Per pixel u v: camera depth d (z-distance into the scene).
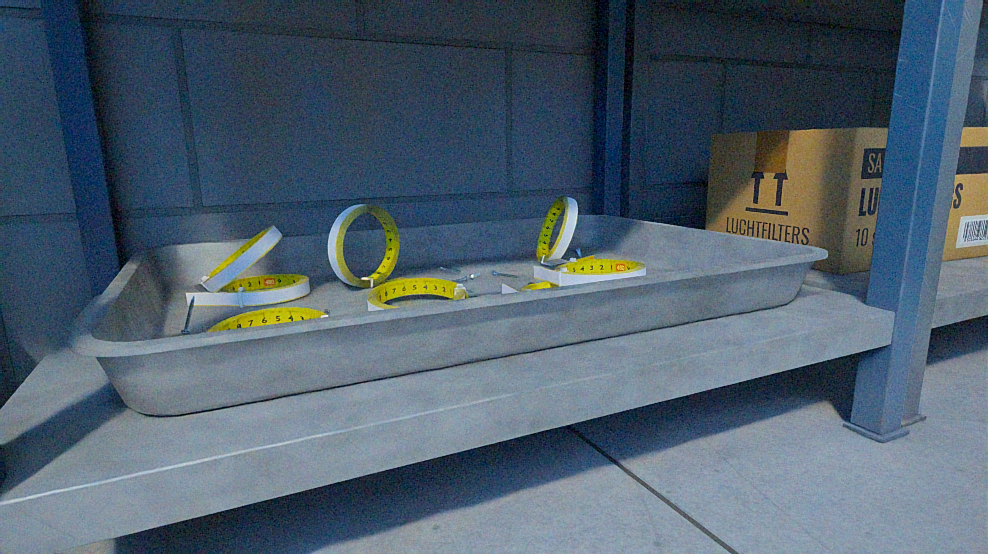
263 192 0.689
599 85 0.841
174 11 0.617
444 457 0.507
